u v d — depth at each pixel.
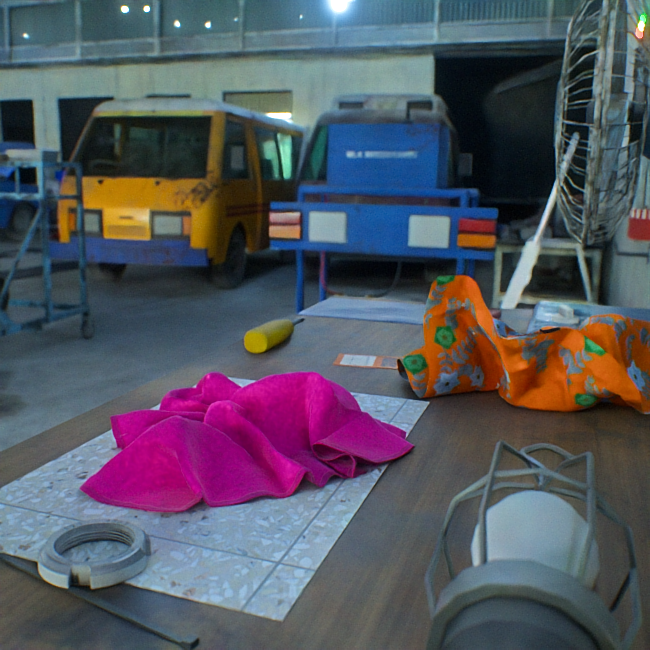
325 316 1.104
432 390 0.690
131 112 6.480
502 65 12.397
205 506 0.460
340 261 9.295
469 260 4.070
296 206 3.919
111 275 7.047
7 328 3.908
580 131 12.788
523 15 10.065
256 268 8.414
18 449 0.550
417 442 0.584
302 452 0.545
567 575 0.260
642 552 0.414
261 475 0.495
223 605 0.354
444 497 0.483
